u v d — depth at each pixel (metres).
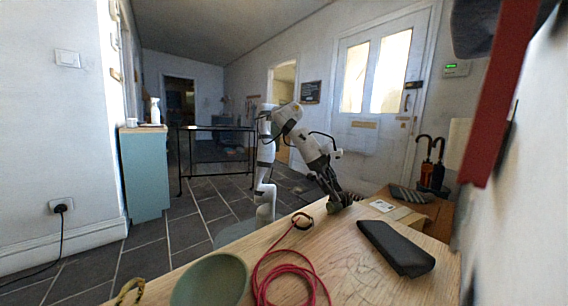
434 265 0.305
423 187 1.256
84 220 0.995
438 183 1.182
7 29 0.721
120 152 1.237
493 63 0.124
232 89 4.921
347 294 0.262
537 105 0.221
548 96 0.194
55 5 0.798
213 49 3.923
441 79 1.322
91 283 0.819
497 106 0.124
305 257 0.324
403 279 0.293
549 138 0.171
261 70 3.542
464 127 0.366
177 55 4.486
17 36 0.742
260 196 0.712
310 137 0.492
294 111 0.492
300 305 0.240
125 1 1.871
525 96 0.279
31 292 0.751
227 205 1.628
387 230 0.401
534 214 0.165
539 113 0.209
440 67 1.322
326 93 2.234
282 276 0.287
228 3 2.229
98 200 1.023
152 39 3.517
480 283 0.275
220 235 0.847
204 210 1.517
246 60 4.084
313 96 2.409
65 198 0.929
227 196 1.802
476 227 0.417
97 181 1.007
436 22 1.310
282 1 2.132
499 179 0.321
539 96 0.221
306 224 0.433
